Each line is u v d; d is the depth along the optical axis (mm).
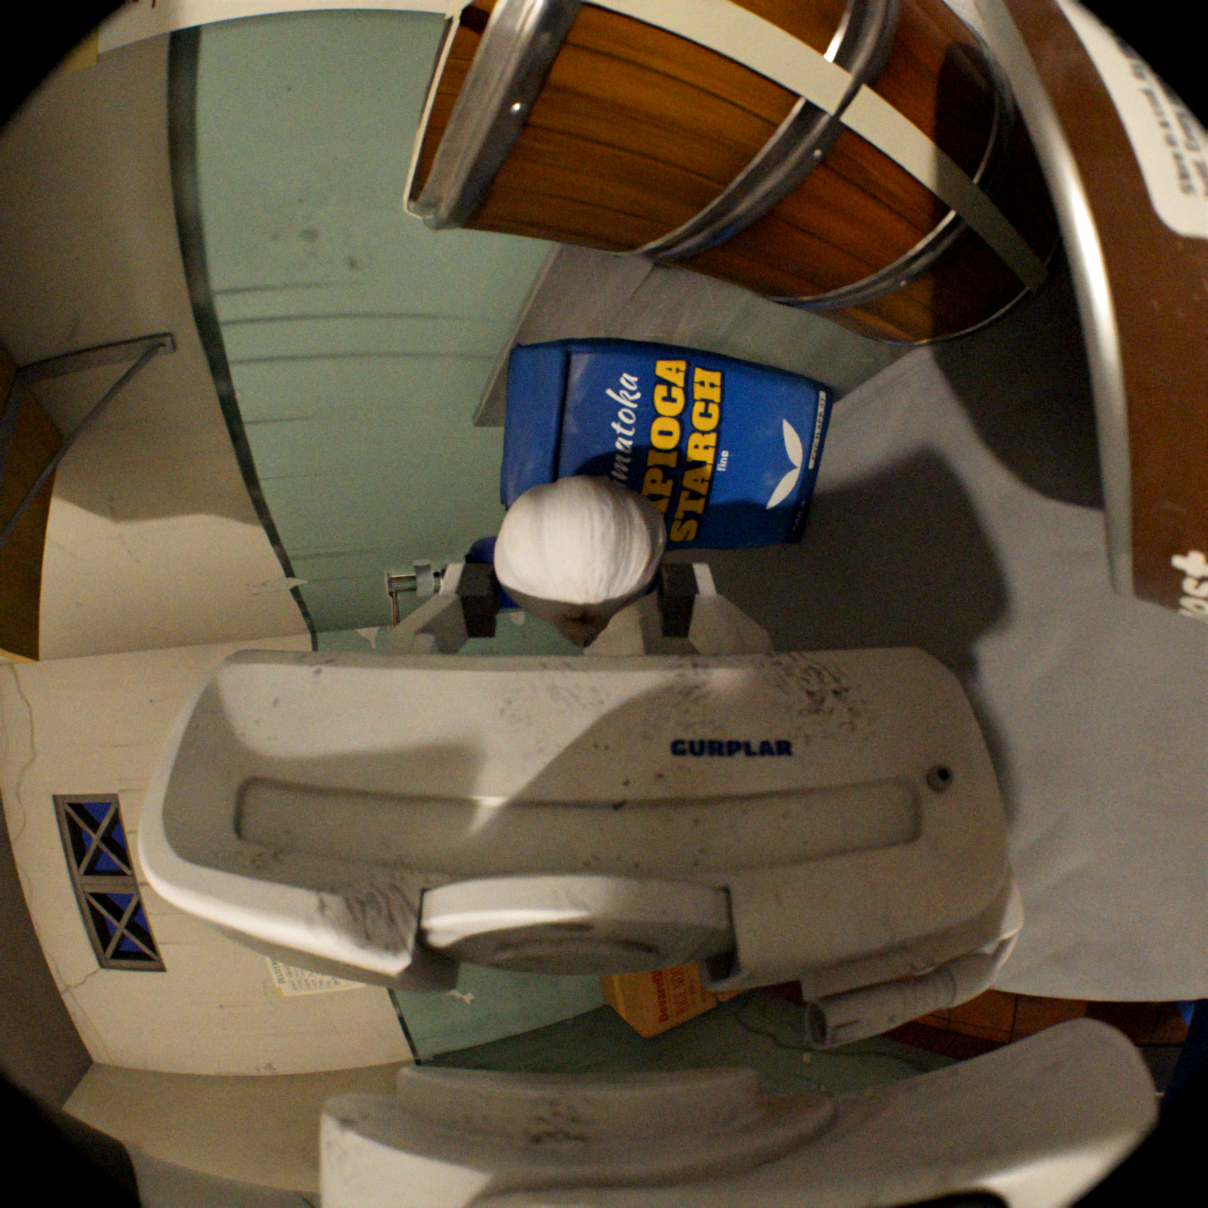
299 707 108
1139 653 116
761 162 88
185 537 657
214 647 1331
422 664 119
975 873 78
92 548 570
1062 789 143
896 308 152
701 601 151
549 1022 1439
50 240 146
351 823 91
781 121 77
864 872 82
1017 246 109
